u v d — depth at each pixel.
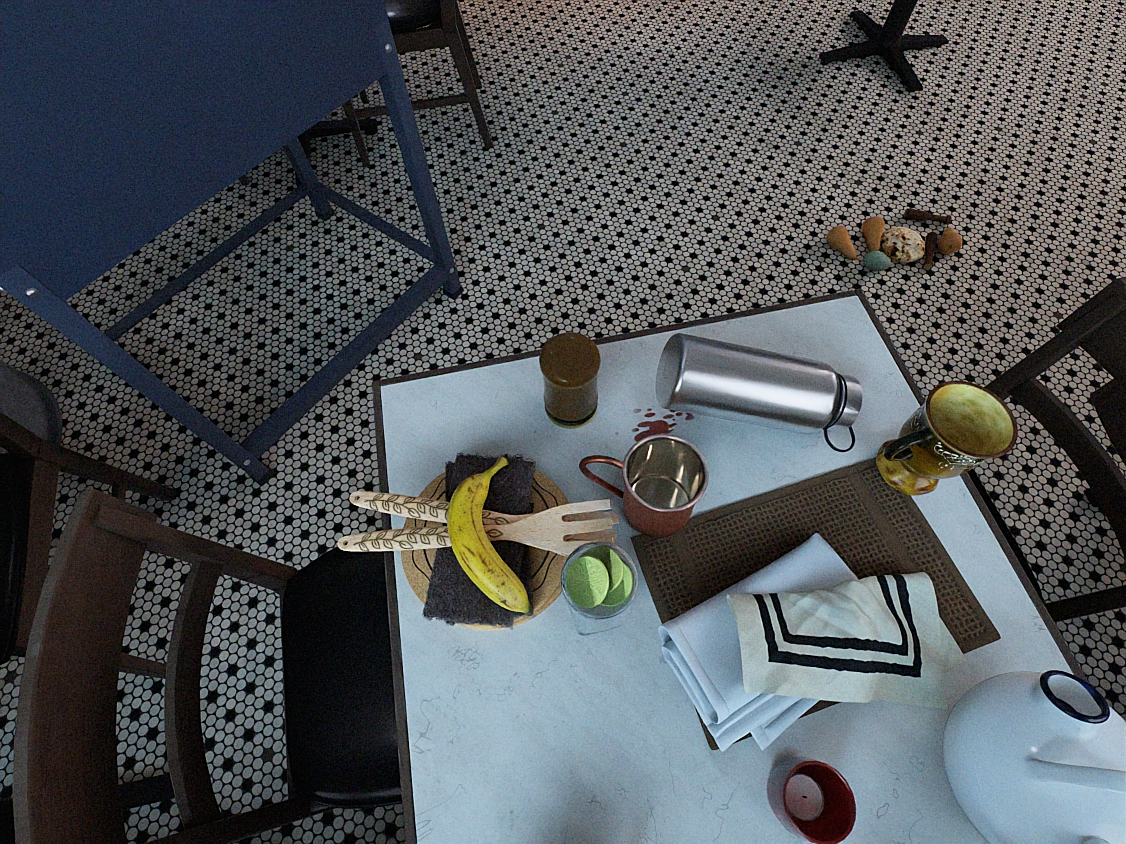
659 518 0.630
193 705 0.755
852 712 0.603
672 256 1.876
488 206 1.991
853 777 0.576
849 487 0.713
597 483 0.668
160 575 1.424
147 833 1.182
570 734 0.597
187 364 1.708
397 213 1.981
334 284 1.841
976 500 0.707
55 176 0.825
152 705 1.291
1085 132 2.124
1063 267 1.833
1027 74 2.286
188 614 0.787
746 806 0.566
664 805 0.567
